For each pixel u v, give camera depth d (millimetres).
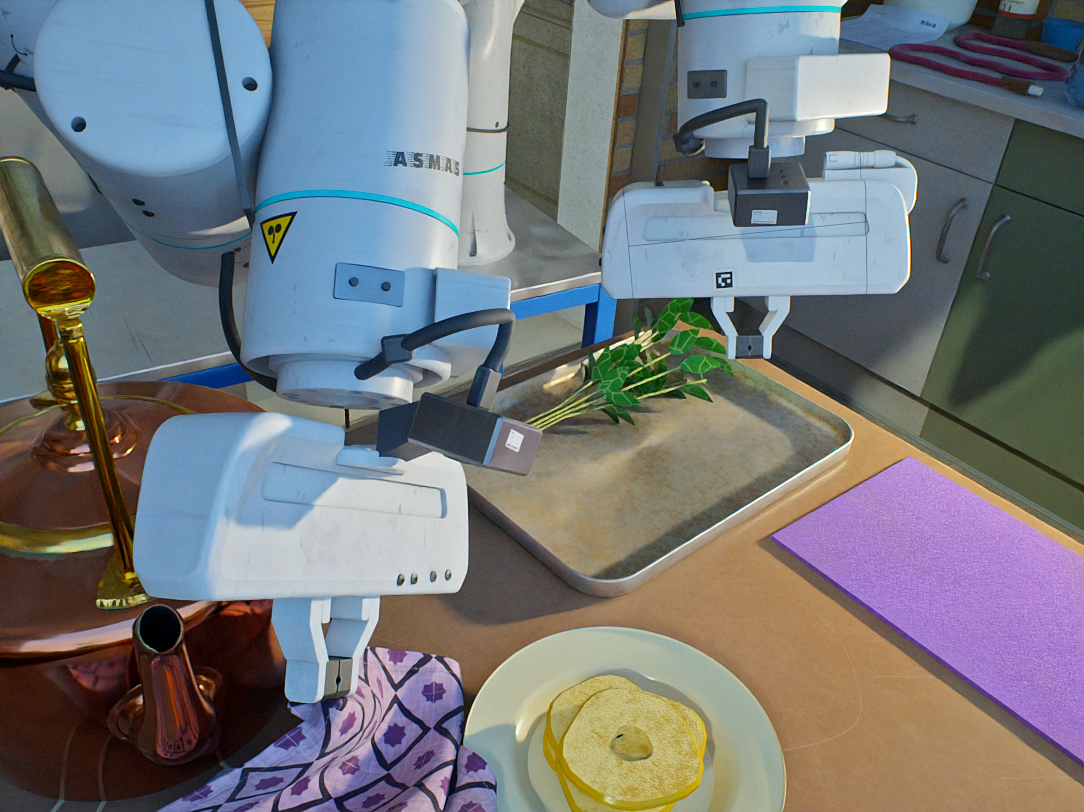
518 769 506
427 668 546
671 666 564
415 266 434
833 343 2381
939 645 609
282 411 2279
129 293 1148
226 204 481
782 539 684
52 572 420
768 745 520
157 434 381
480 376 416
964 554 683
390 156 432
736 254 632
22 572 419
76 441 449
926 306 2146
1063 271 1885
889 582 654
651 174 2376
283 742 431
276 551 386
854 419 825
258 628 465
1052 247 1888
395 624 599
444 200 452
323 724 435
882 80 590
